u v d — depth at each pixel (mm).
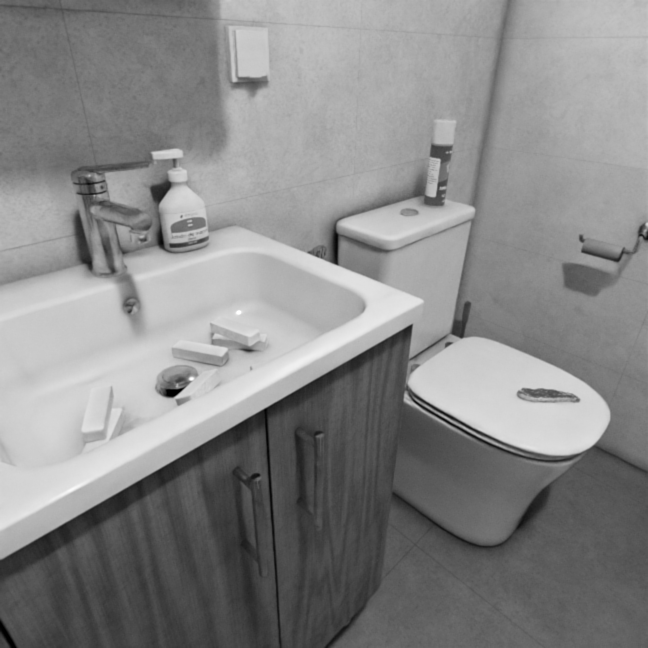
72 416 626
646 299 1341
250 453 533
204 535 529
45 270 728
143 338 753
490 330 1746
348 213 1179
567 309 1513
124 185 765
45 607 409
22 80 622
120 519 433
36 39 617
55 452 569
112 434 577
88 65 669
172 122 783
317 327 774
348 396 639
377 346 645
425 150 1311
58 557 400
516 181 1490
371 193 1214
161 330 772
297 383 528
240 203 938
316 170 1050
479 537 1248
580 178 1356
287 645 794
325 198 1102
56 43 634
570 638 1072
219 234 898
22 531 354
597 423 1045
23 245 694
